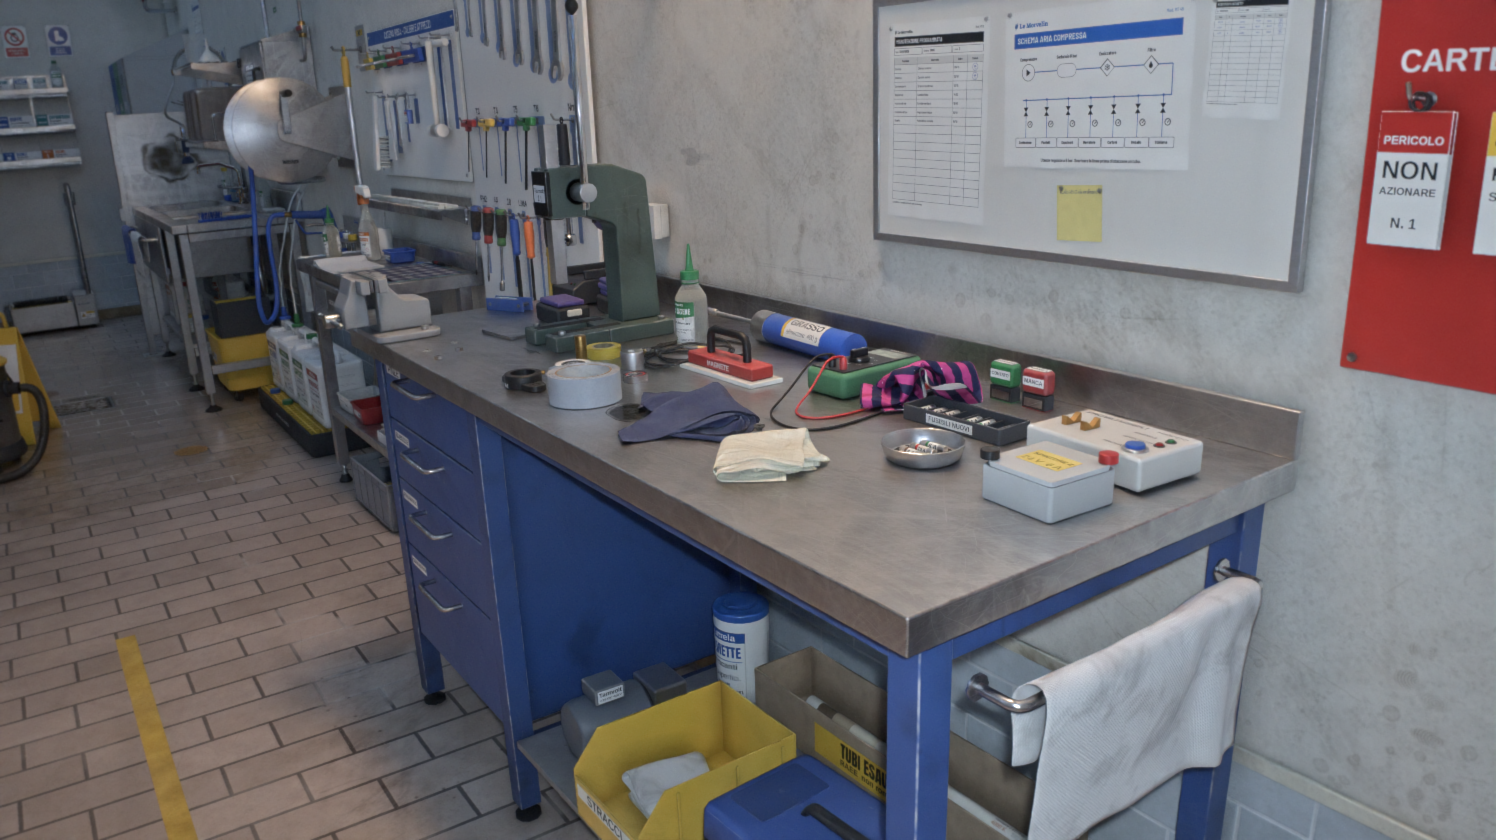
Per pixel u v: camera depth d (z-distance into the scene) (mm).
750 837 1448
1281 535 1294
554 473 1974
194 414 5063
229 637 2841
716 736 1927
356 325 2069
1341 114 1135
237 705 2504
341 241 4212
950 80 1573
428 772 2227
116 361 6305
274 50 4362
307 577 3202
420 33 3324
